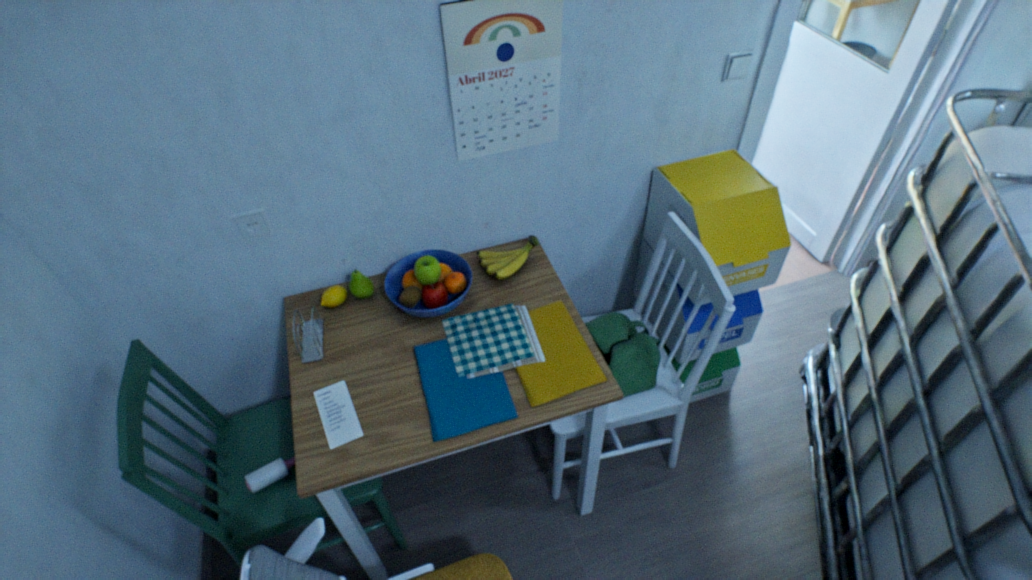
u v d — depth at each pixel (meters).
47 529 1.212
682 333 1.721
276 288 1.726
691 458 2.107
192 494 1.434
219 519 1.552
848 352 1.947
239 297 1.707
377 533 1.964
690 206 1.689
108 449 1.514
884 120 2.245
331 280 1.771
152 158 1.352
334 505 1.413
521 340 1.553
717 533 1.919
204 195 1.455
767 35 1.650
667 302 1.806
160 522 1.682
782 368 2.365
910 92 2.150
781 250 1.744
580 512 1.966
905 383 1.530
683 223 1.671
